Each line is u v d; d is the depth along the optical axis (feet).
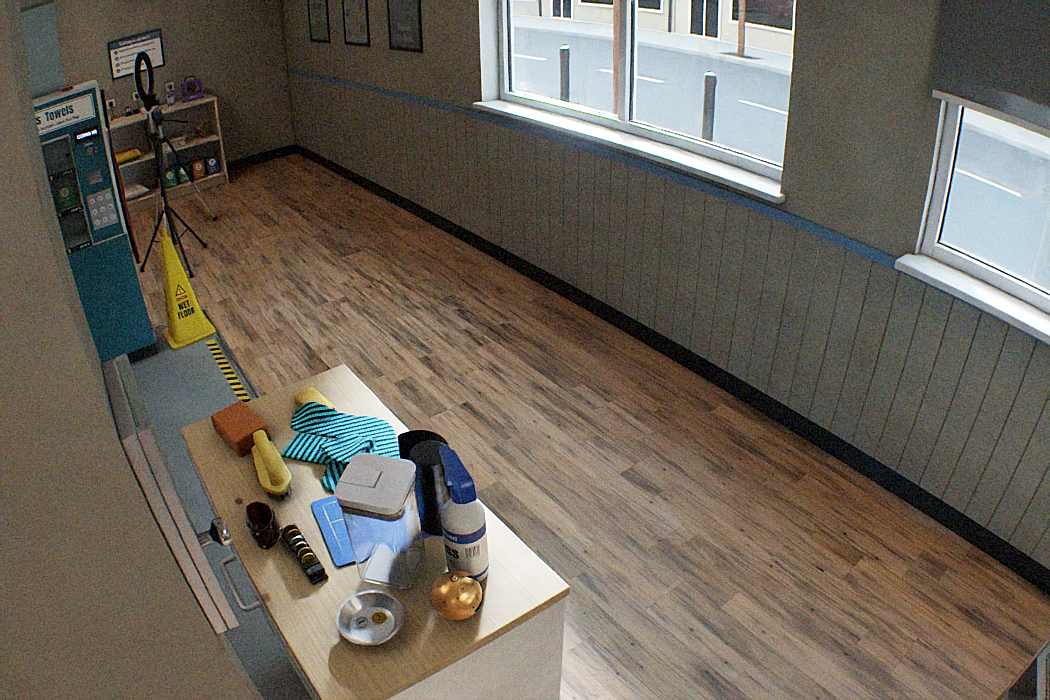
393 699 3.092
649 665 6.166
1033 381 5.842
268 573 3.583
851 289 7.613
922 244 6.757
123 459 1.197
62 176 8.739
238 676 1.629
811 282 8.086
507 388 10.196
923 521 7.449
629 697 5.866
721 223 8.984
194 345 11.446
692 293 9.907
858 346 7.787
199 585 1.454
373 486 3.230
